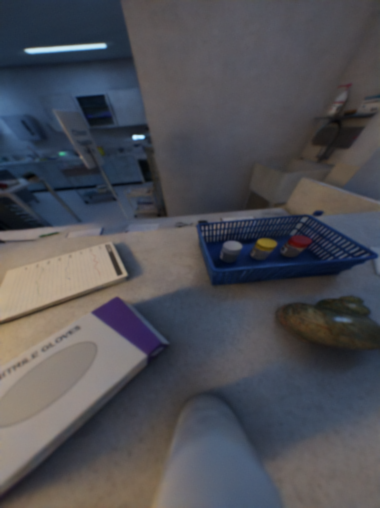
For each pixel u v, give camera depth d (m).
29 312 0.292
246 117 1.333
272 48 1.030
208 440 0.097
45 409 0.148
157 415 0.182
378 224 0.466
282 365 0.212
